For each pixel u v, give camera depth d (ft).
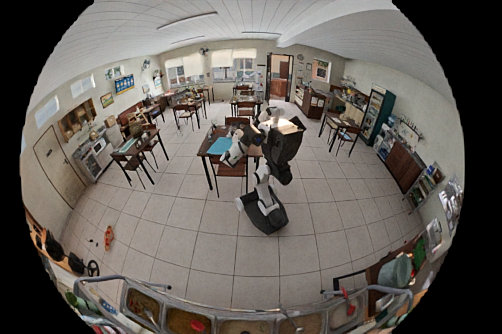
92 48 1.933
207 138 6.267
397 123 6.866
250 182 7.508
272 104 17.759
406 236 3.361
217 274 4.076
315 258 4.307
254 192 6.235
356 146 10.394
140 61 10.950
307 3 2.385
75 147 5.345
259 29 8.297
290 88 17.555
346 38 5.008
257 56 14.792
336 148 9.992
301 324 1.212
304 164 8.533
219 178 7.747
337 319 1.028
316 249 4.595
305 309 1.441
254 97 11.682
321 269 3.897
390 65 4.794
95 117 7.210
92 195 6.181
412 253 1.163
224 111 15.628
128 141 6.641
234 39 13.179
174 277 3.776
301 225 5.522
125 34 3.100
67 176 4.494
